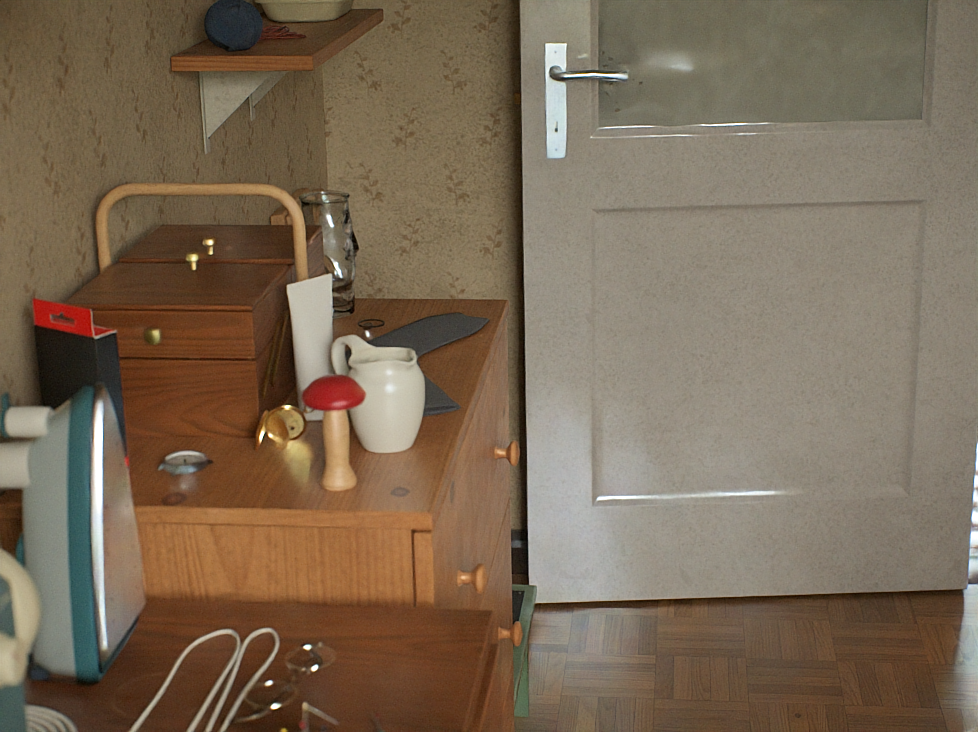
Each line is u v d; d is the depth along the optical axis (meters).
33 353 1.805
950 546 3.321
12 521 1.665
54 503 1.442
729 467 3.271
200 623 1.578
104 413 1.437
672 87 3.060
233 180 2.601
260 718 1.409
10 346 1.743
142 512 1.638
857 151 3.083
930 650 3.130
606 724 2.902
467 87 3.212
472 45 3.187
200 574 1.660
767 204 3.109
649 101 3.062
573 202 3.095
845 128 3.074
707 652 3.141
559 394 3.204
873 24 3.034
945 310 3.178
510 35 3.174
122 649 1.532
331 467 1.666
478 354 2.071
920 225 3.135
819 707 2.942
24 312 1.779
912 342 3.204
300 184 3.058
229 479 1.698
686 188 3.094
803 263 3.155
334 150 3.275
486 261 3.309
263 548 1.644
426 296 3.343
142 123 2.160
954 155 3.091
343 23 2.578
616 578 3.319
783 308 3.180
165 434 1.817
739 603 3.331
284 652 1.520
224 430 1.808
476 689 1.462
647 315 3.176
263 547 1.644
